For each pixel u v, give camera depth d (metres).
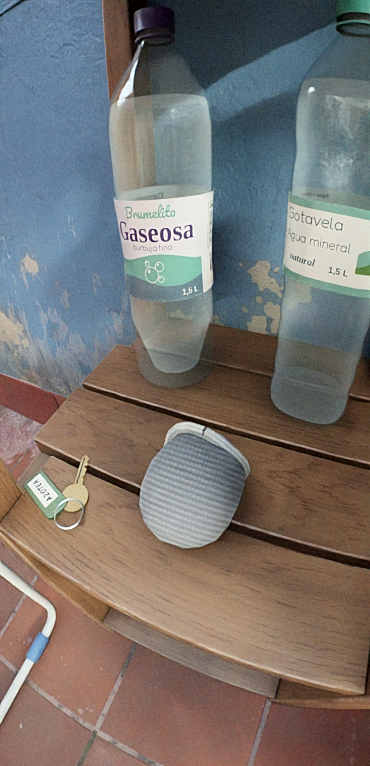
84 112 0.315
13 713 0.334
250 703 0.374
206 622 0.166
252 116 0.266
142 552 0.202
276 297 0.377
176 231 0.233
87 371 0.611
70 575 0.186
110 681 0.399
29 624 0.456
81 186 0.381
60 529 0.212
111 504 0.230
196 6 0.210
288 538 0.207
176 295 0.265
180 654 0.381
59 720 0.340
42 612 0.477
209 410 0.304
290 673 0.140
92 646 0.441
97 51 0.263
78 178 0.375
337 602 0.169
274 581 0.184
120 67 0.237
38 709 0.348
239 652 0.152
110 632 0.462
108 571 0.190
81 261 0.458
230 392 0.322
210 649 0.154
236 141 0.287
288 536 0.207
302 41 0.204
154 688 0.395
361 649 0.144
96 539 0.208
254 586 0.182
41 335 0.607
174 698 0.383
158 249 0.240
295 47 0.210
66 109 0.318
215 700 0.380
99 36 0.251
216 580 0.187
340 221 0.177
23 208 0.436
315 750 0.307
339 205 0.172
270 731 0.338
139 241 0.239
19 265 0.515
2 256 0.519
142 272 0.256
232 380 0.336
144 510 0.186
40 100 0.318
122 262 0.432
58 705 0.359
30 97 0.318
